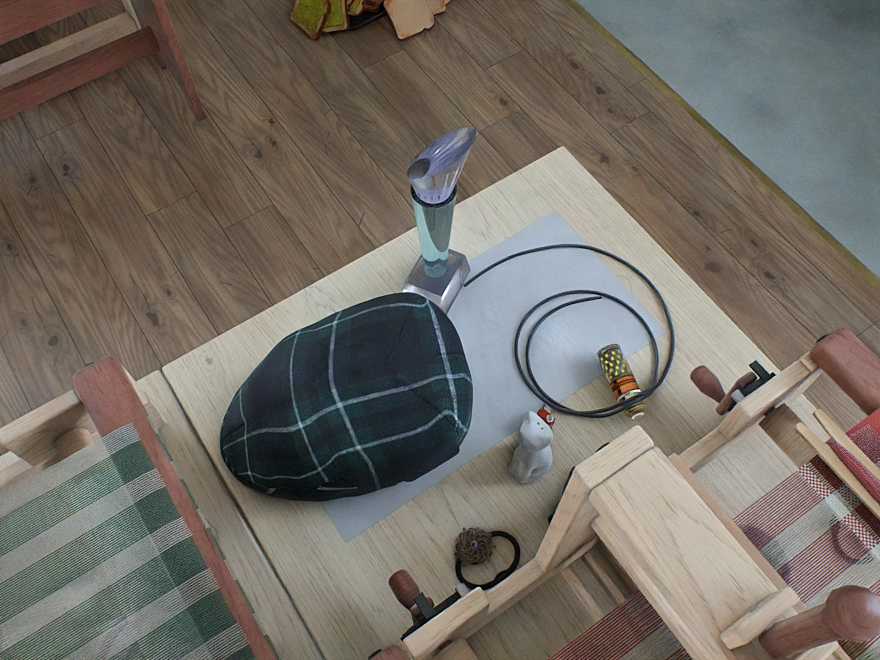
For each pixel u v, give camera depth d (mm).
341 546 848
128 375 794
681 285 998
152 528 685
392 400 794
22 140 2043
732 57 2174
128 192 1965
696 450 819
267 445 825
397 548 847
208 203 1949
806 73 2146
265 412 832
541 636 806
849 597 372
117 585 721
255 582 831
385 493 874
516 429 908
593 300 987
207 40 2208
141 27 2083
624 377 907
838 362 761
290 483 817
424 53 2183
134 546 735
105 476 769
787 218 1924
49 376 1733
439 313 844
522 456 837
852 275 1849
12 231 1911
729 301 1817
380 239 1898
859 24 2232
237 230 1911
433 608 692
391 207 1942
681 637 557
